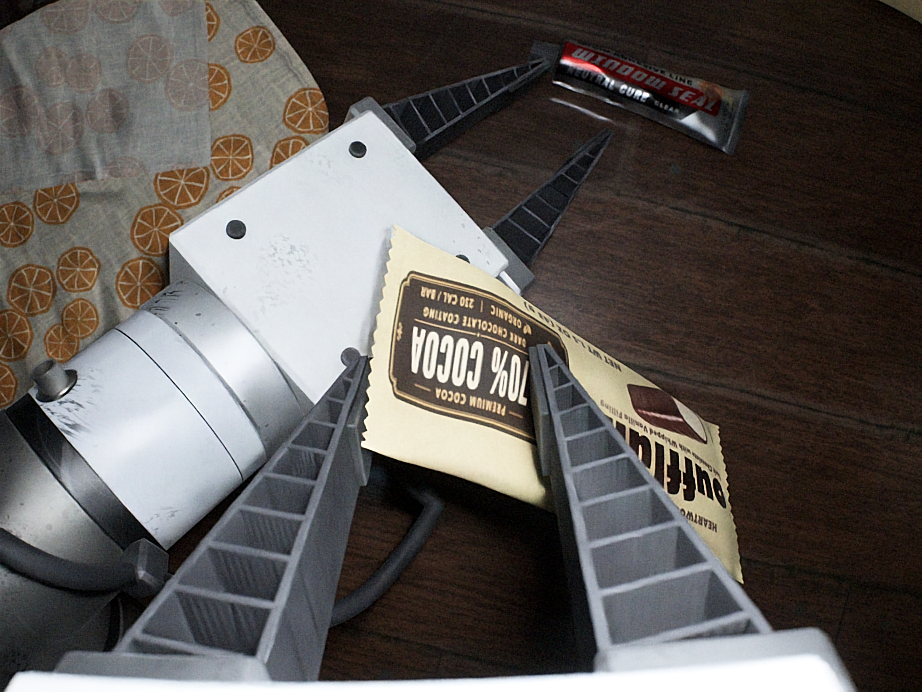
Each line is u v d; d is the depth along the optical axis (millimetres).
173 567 342
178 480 178
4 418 169
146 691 54
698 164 338
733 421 333
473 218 342
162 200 348
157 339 184
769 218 336
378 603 337
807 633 73
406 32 347
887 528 328
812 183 335
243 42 349
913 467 328
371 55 347
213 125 348
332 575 117
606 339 337
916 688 324
